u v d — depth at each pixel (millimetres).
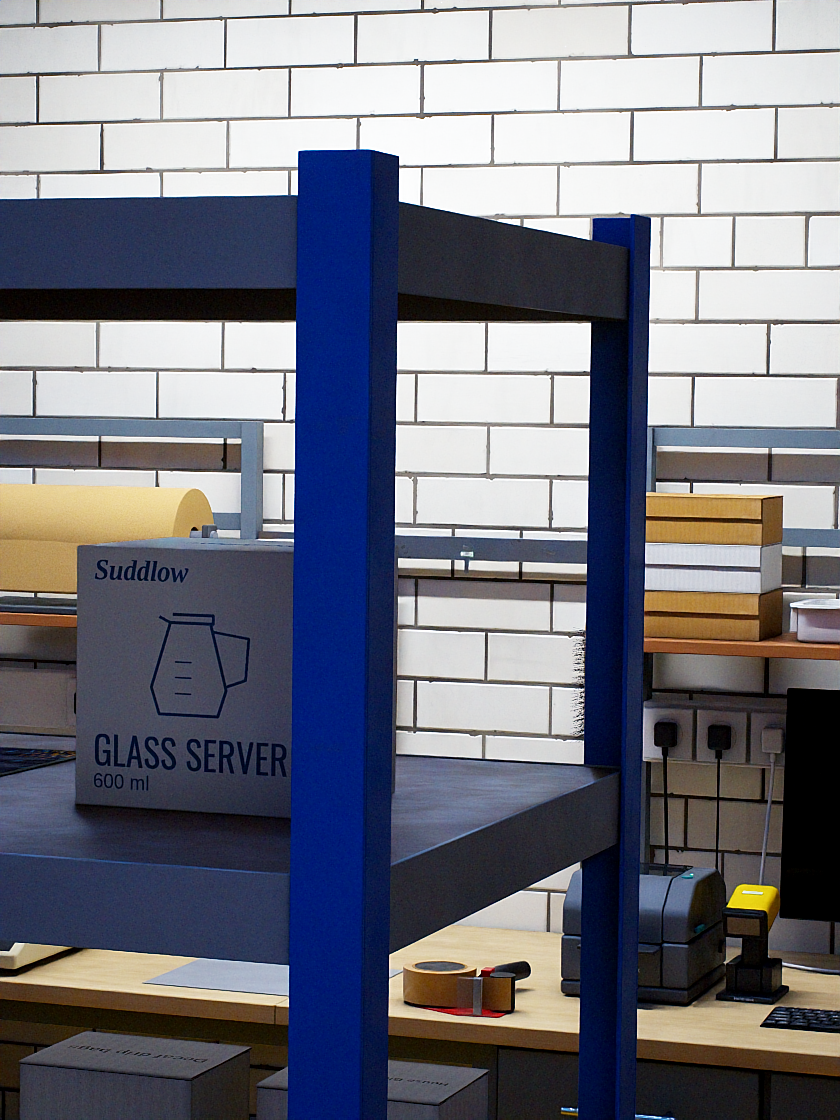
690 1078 4091
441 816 1478
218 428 5057
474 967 4320
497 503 4929
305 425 1266
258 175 5052
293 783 1276
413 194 4956
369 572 1263
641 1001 4353
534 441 4901
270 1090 1630
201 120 5085
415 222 1315
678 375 4810
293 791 1276
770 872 4795
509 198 4897
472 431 4939
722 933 4506
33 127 5198
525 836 1497
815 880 4555
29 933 1329
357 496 1259
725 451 4788
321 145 5009
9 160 5218
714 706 4727
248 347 5074
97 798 1499
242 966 4574
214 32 5069
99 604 1494
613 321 1679
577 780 1629
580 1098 1708
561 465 4887
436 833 1419
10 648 5262
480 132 4909
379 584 1275
